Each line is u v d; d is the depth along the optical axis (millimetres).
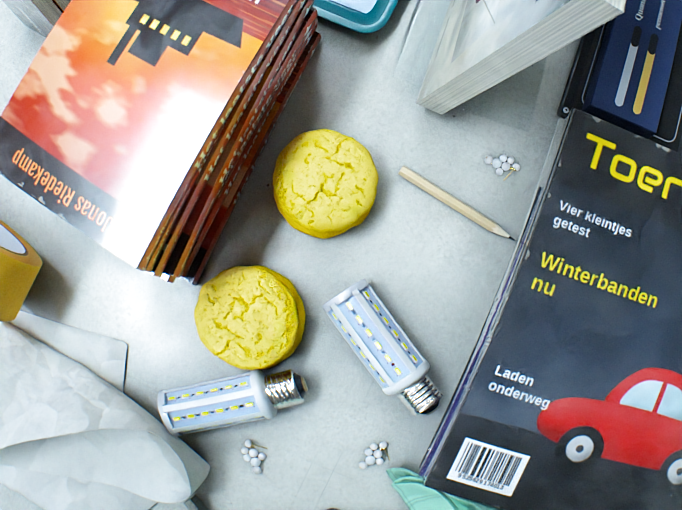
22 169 301
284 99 449
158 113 324
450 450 329
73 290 387
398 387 357
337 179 407
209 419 338
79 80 327
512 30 327
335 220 400
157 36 342
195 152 318
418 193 445
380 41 490
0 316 316
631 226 397
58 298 382
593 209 400
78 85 325
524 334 363
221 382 356
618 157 416
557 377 353
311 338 396
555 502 316
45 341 365
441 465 324
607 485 322
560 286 377
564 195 402
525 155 463
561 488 320
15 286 326
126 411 321
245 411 343
